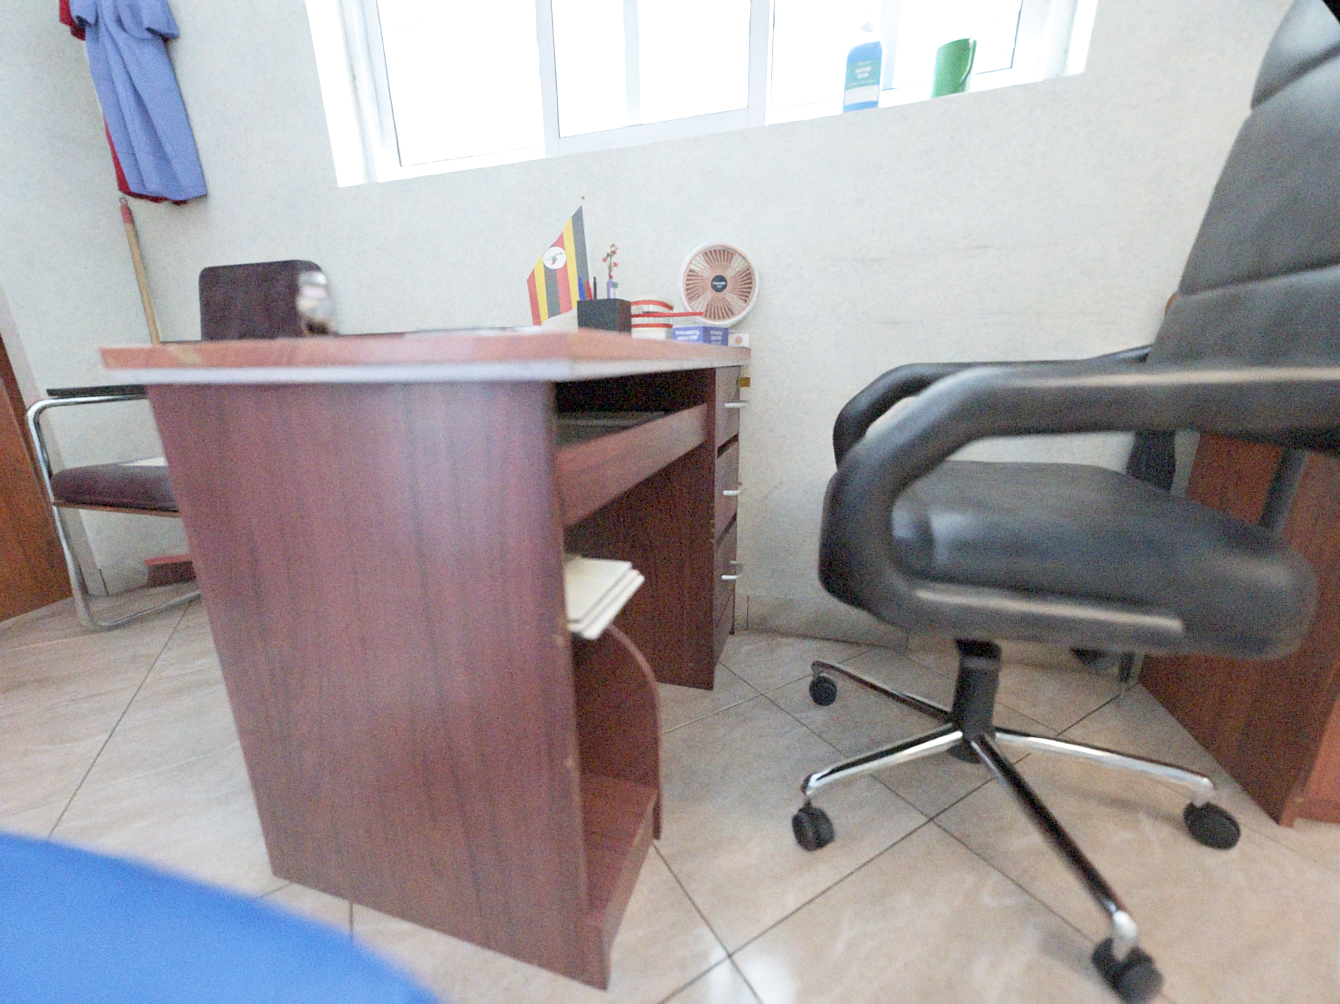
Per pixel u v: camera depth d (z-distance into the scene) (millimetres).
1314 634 822
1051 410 484
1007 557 602
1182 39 973
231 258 1735
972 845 830
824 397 1304
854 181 1170
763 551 1451
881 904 743
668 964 675
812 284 1247
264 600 650
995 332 1164
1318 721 810
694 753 1036
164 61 1577
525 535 511
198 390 591
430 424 511
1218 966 671
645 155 1283
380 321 1628
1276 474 707
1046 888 765
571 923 634
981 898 751
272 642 666
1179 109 996
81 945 218
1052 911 736
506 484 502
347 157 1573
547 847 613
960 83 1084
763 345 1315
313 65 1479
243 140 1607
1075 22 1078
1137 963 633
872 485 544
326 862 754
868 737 1069
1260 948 690
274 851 786
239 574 651
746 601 1491
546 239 1409
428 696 607
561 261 1233
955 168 1112
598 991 648
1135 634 522
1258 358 645
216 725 1146
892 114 1120
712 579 1157
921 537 636
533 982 659
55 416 1677
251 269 1629
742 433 1386
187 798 956
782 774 978
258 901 255
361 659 625
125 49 1513
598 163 1320
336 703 659
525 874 636
